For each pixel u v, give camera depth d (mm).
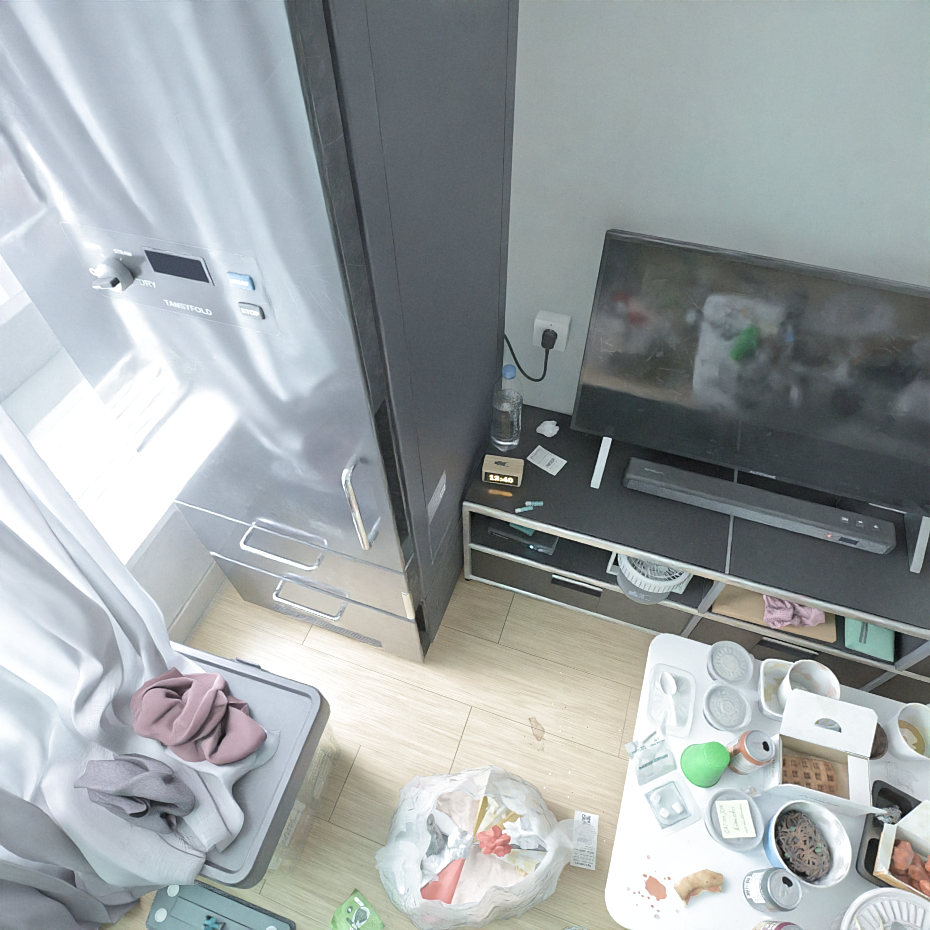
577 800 1450
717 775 1136
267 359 807
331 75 531
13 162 680
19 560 895
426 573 1376
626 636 1707
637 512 1469
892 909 973
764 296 1090
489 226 1137
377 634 1557
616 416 1453
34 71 572
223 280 716
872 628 1406
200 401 953
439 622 1681
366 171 632
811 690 1272
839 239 1093
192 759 1140
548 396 1671
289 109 517
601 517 1462
